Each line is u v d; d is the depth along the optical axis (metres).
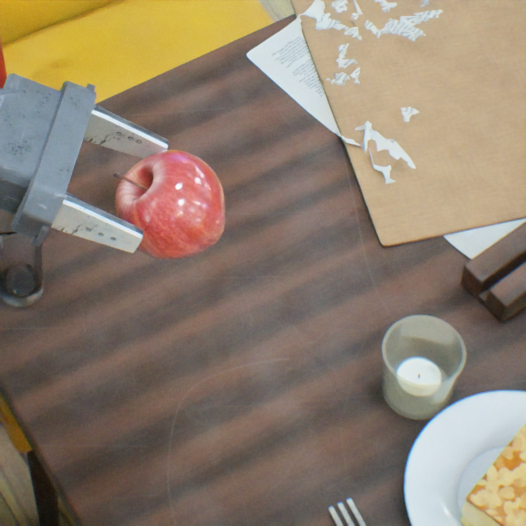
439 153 1.521
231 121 1.557
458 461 1.314
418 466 1.303
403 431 1.342
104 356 1.393
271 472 1.320
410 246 1.460
